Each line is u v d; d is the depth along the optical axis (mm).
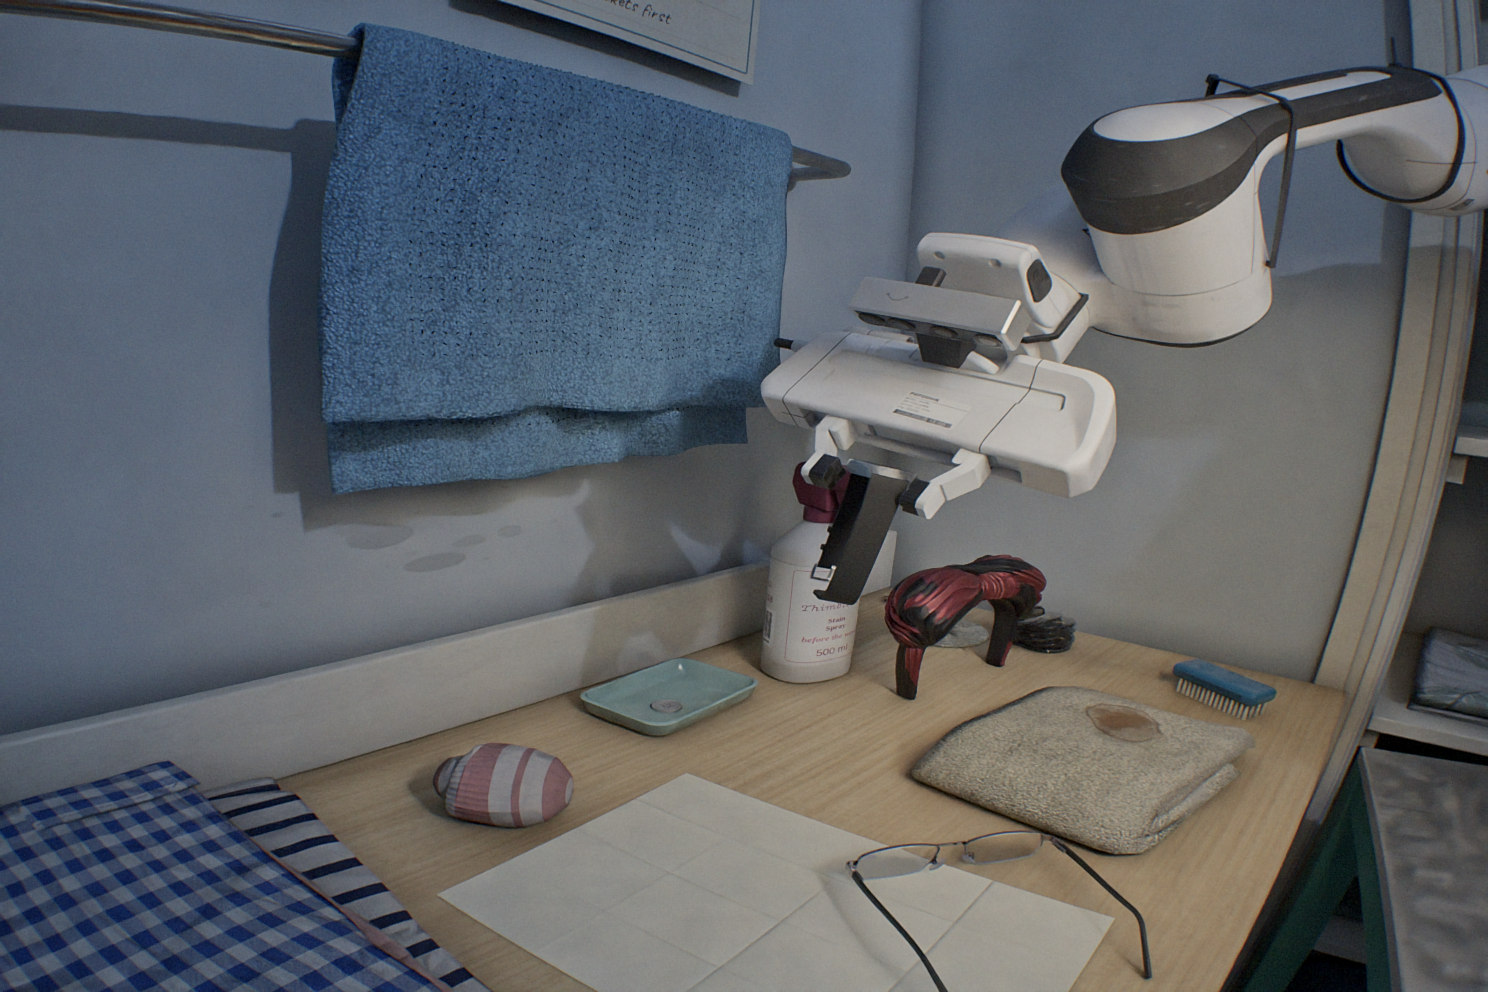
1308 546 793
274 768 542
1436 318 669
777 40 773
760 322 671
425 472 532
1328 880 646
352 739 584
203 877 339
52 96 376
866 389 498
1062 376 450
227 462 516
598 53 633
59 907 295
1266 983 686
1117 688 778
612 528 780
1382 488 724
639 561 815
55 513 442
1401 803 549
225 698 508
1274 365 786
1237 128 383
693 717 671
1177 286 449
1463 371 671
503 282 494
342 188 418
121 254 435
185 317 473
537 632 692
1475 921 396
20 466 422
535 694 705
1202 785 556
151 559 492
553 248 530
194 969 272
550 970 384
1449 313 660
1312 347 758
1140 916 402
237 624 543
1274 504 809
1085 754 549
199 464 503
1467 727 736
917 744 661
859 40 863
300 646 581
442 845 490
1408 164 431
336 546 587
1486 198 440
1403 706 797
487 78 453
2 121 362
